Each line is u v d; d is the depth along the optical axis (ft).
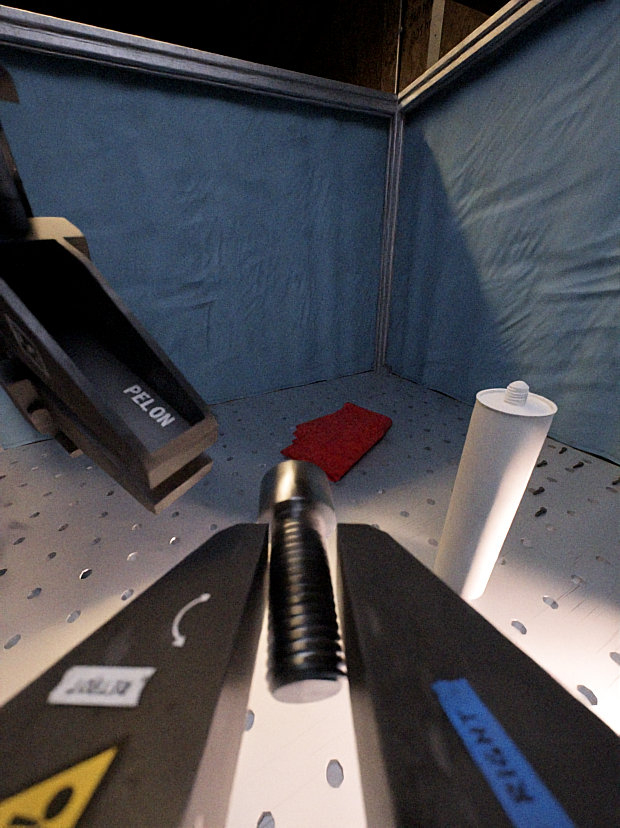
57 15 11.788
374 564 0.226
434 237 2.172
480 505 0.755
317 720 0.694
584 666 0.759
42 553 1.179
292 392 2.657
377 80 4.588
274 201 2.088
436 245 2.164
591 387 1.501
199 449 0.294
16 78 1.405
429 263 2.272
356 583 0.204
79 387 0.225
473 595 0.916
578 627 0.840
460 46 1.607
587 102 1.299
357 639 0.166
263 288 2.297
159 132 1.688
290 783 0.610
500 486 0.706
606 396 1.464
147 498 0.298
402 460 1.618
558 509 1.240
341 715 0.699
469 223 1.907
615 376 1.415
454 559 0.885
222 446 1.860
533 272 1.641
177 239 1.929
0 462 1.832
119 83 1.554
